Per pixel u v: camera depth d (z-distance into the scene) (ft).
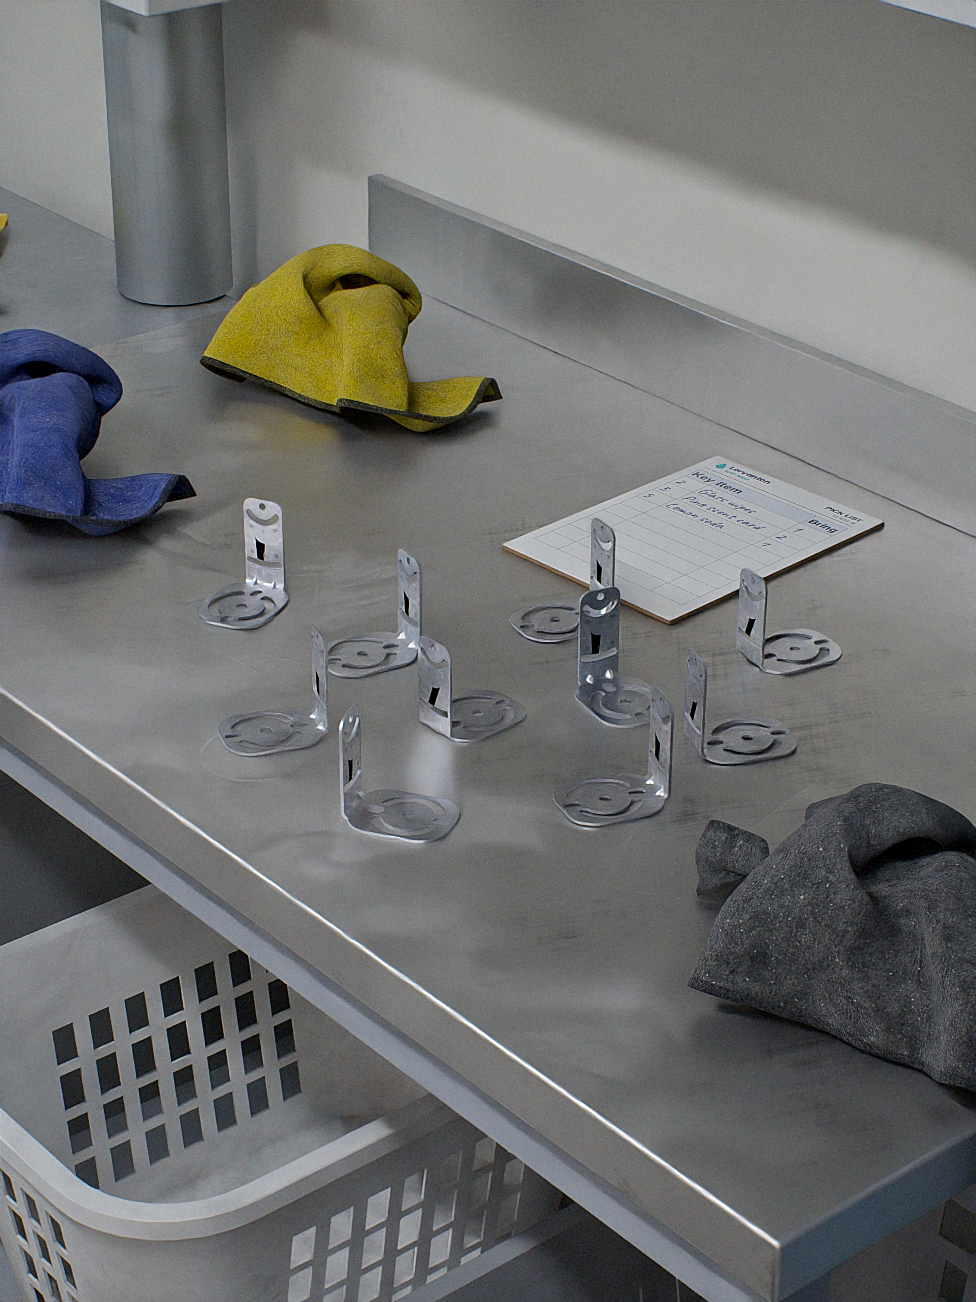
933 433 6.009
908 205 5.938
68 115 8.548
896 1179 4.087
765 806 5.010
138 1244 6.301
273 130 7.710
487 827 4.941
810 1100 4.242
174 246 7.586
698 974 4.398
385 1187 6.636
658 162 6.515
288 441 6.448
